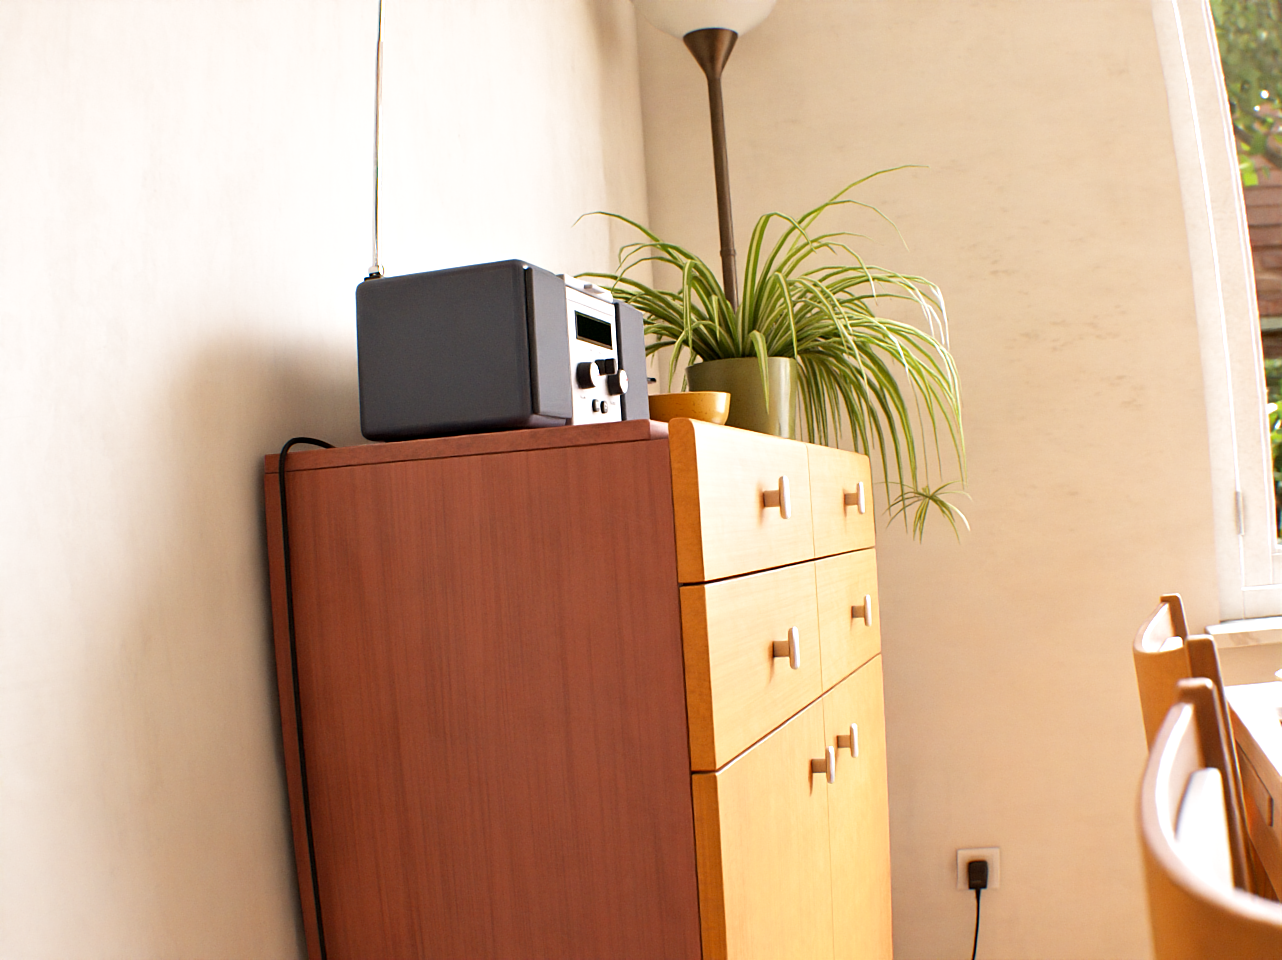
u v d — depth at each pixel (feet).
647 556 4.067
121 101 3.827
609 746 4.094
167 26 4.051
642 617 4.069
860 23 8.576
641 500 4.075
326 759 4.373
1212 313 8.135
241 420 4.419
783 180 8.717
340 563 4.362
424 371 4.392
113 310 3.787
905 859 8.428
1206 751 2.091
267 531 4.526
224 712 4.188
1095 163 8.138
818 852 5.344
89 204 3.683
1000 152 8.314
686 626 4.036
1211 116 8.126
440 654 4.256
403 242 5.627
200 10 4.231
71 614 3.522
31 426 3.415
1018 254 8.281
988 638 8.309
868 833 6.516
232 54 4.423
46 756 3.353
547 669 4.153
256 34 4.571
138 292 3.907
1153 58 8.020
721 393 5.562
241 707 4.282
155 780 3.804
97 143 3.717
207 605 4.157
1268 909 1.026
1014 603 8.266
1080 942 8.084
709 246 8.853
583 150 7.847
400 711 4.295
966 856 8.278
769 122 8.746
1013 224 8.290
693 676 4.028
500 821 4.193
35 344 3.444
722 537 4.245
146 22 3.940
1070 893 8.115
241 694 4.290
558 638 4.144
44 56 3.467
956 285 8.393
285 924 4.367
